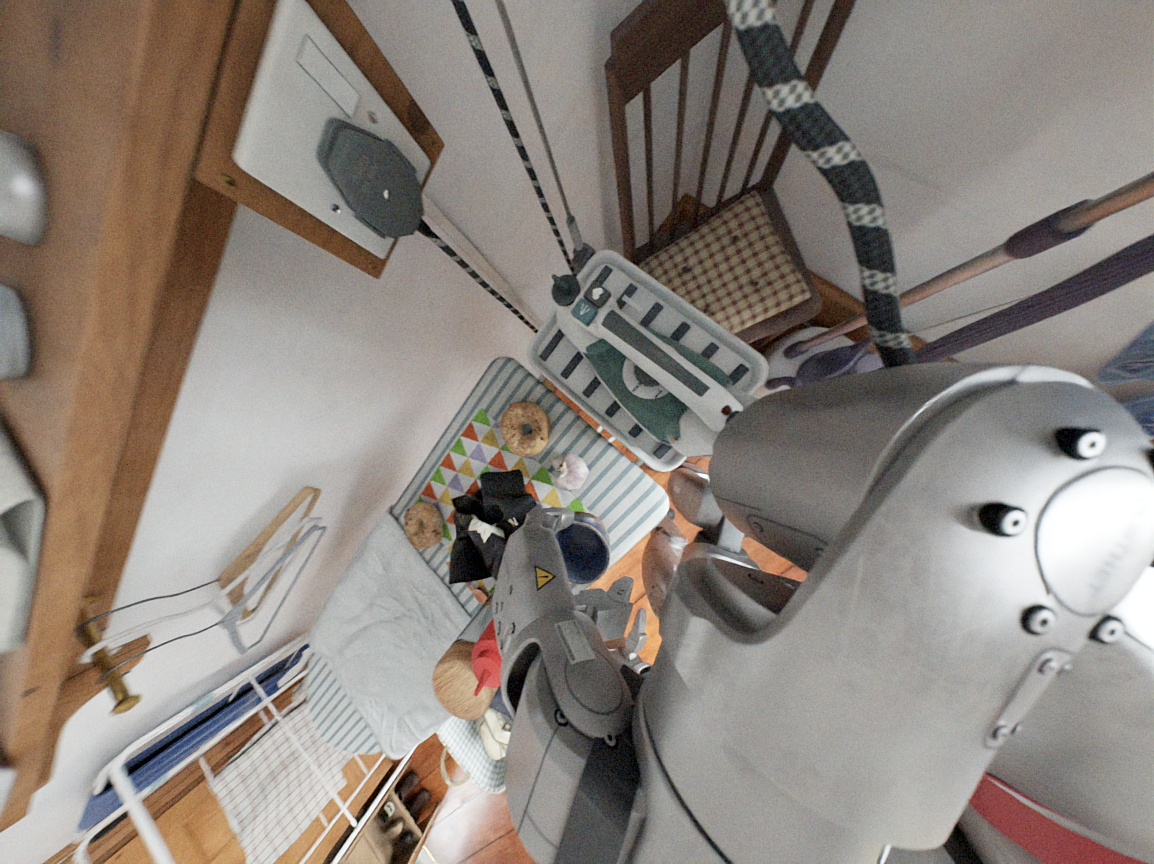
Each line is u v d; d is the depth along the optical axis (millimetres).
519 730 101
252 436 403
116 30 110
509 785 99
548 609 148
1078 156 391
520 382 414
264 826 879
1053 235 297
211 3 112
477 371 725
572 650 118
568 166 492
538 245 573
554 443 405
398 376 533
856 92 483
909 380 61
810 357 871
